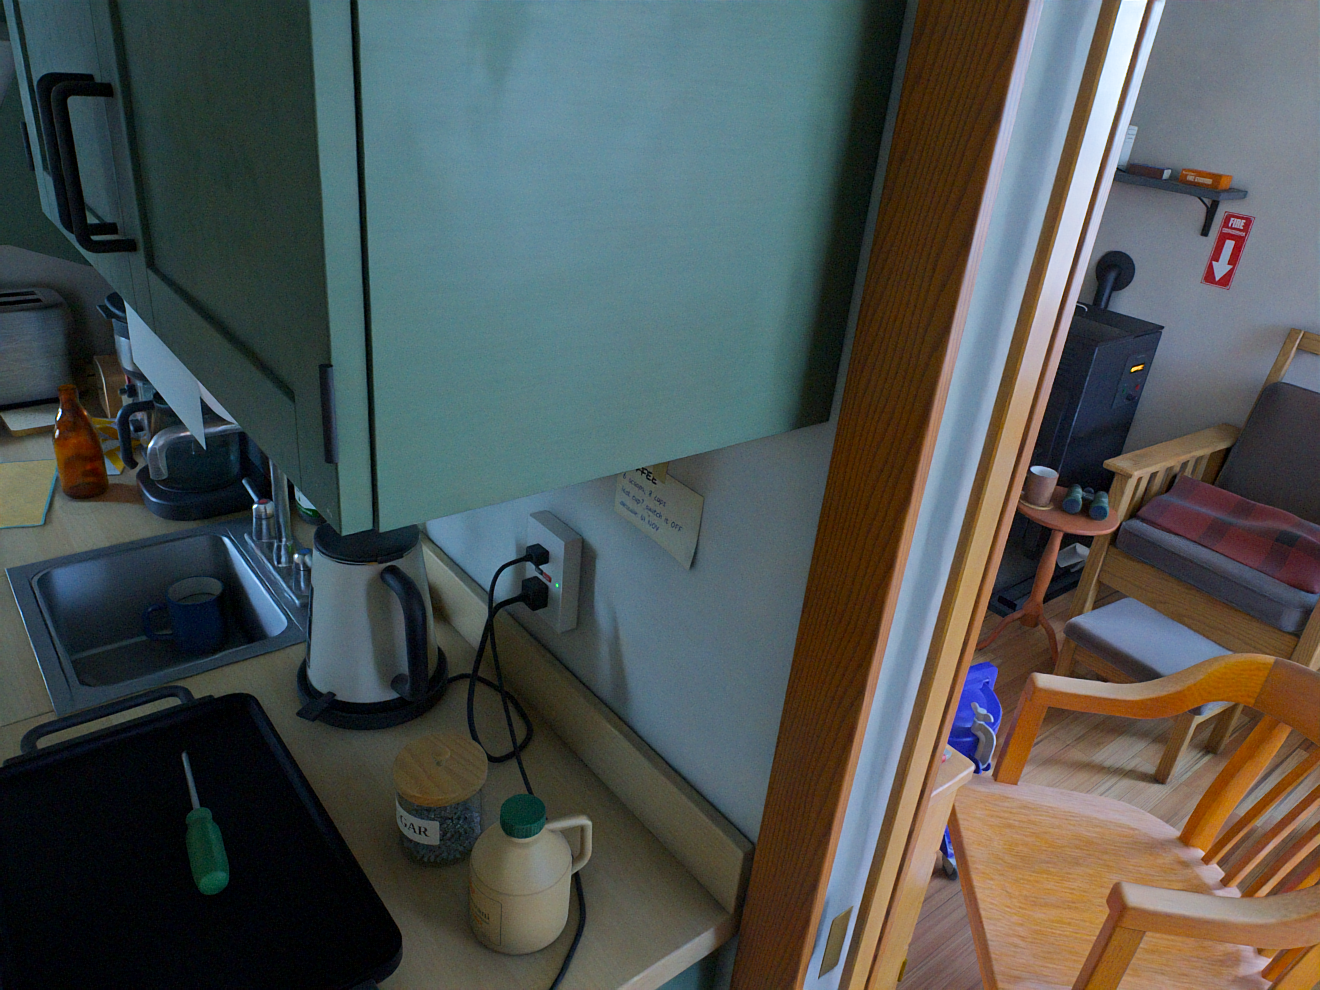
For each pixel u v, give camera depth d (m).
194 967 0.776
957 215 0.584
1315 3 2.965
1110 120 0.589
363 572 1.059
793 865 0.847
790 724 0.809
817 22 0.557
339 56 0.403
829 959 0.892
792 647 0.812
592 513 1.015
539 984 0.853
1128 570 3.004
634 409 0.590
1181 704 1.647
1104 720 2.763
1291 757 2.693
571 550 1.035
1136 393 3.518
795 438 0.756
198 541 1.468
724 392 0.635
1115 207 3.567
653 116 0.512
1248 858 1.590
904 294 0.627
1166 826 1.733
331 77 0.405
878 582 0.698
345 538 1.077
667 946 0.900
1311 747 2.743
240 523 1.512
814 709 0.782
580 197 0.504
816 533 0.738
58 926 0.797
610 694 1.067
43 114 0.708
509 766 1.092
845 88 0.592
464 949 0.877
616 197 0.518
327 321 0.448
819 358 0.684
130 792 0.933
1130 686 1.677
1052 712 2.774
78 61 0.777
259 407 0.564
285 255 0.472
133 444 1.704
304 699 1.134
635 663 1.012
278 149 0.448
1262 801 1.591
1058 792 1.777
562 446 0.566
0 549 1.387
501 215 0.479
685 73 0.514
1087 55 0.567
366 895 0.849
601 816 1.038
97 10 0.664
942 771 1.244
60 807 0.908
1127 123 0.638
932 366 0.622
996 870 1.595
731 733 0.906
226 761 0.981
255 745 1.006
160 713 1.026
